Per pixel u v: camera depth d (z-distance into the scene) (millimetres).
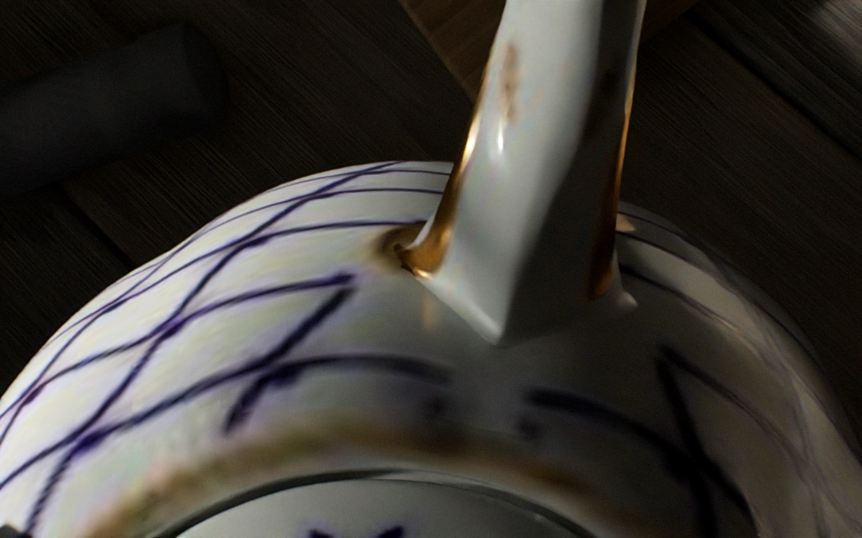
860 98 359
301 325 113
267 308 117
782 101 364
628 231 142
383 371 106
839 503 122
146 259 397
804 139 361
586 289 115
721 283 140
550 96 108
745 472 110
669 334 121
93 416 115
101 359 125
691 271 137
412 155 384
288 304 117
